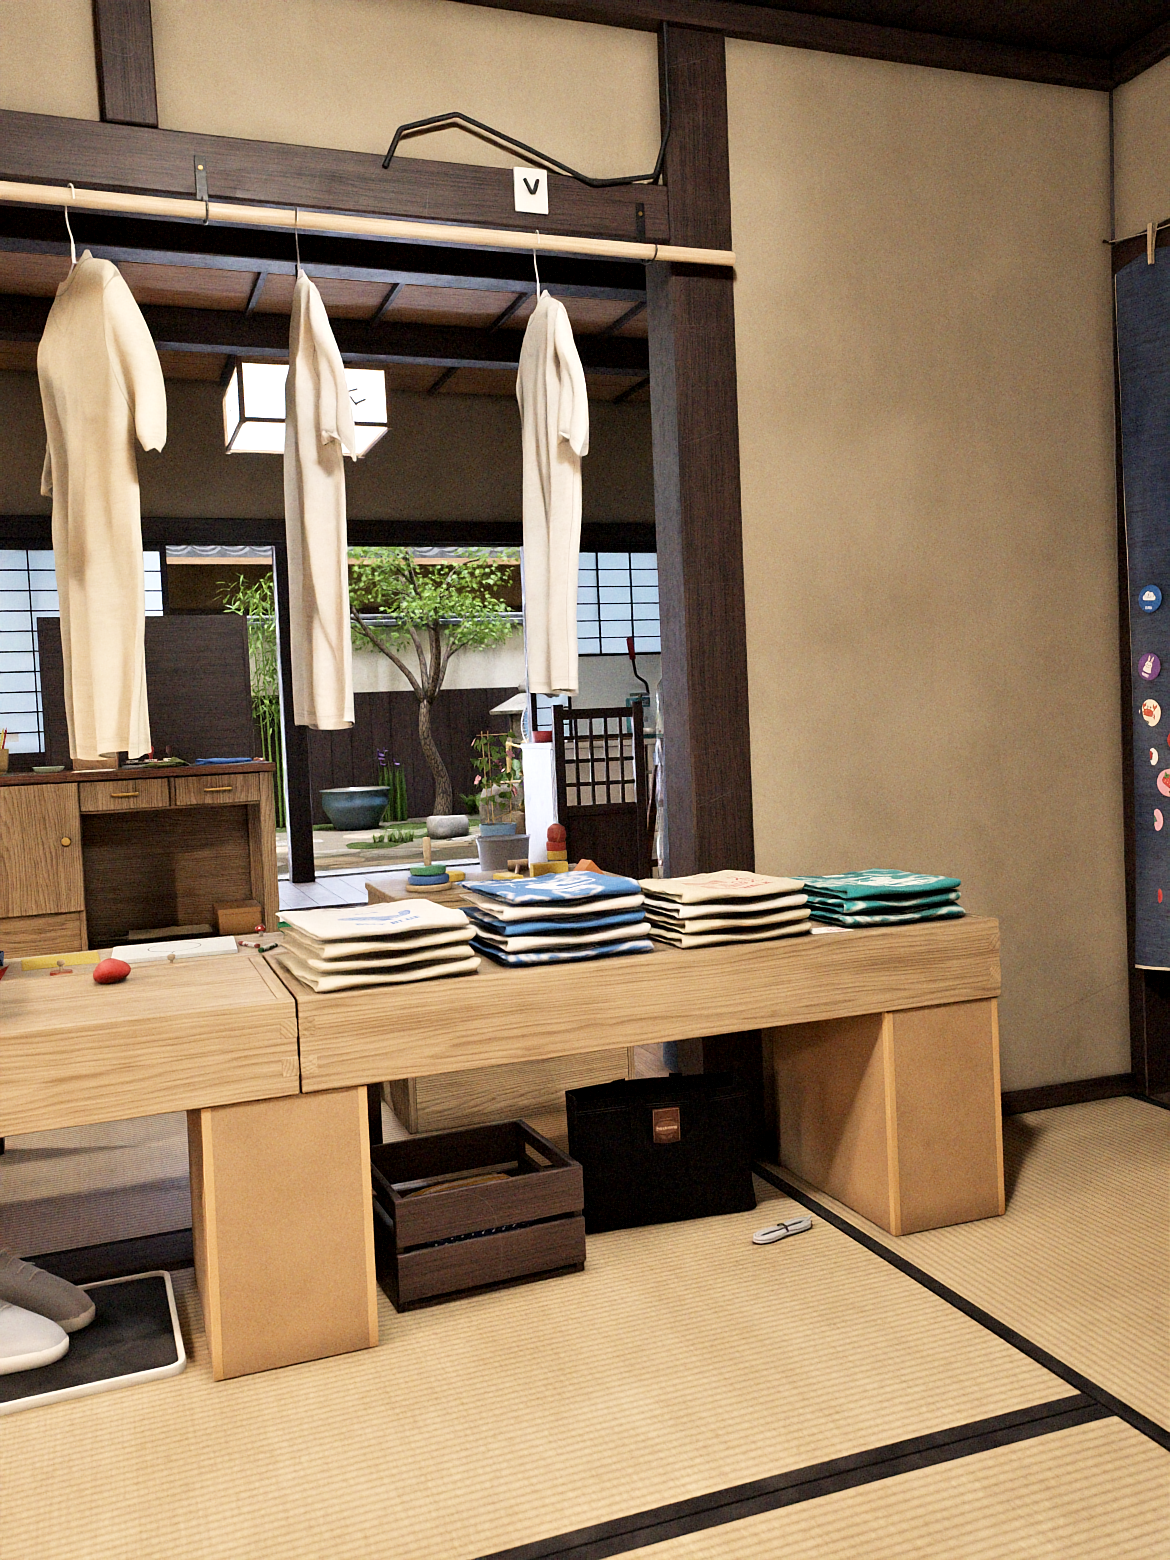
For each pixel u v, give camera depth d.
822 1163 2.329
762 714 2.510
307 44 2.207
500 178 2.299
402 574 10.941
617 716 5.035
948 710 2.657
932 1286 1.946
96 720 1.947
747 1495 1.455
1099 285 2.761
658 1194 2.218
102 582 1.918
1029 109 2.688
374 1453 1.572
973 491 2.665
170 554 12.319
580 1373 1.735
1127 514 2.727
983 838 2.695
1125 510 2.732
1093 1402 1.618
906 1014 2.124
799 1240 2.131
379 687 11.624
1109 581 2.790
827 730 2.561
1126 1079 2.822
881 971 2.099
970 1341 1.780
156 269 4.502
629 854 5.074
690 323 2.432
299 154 2.179
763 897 2.113
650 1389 1.687
